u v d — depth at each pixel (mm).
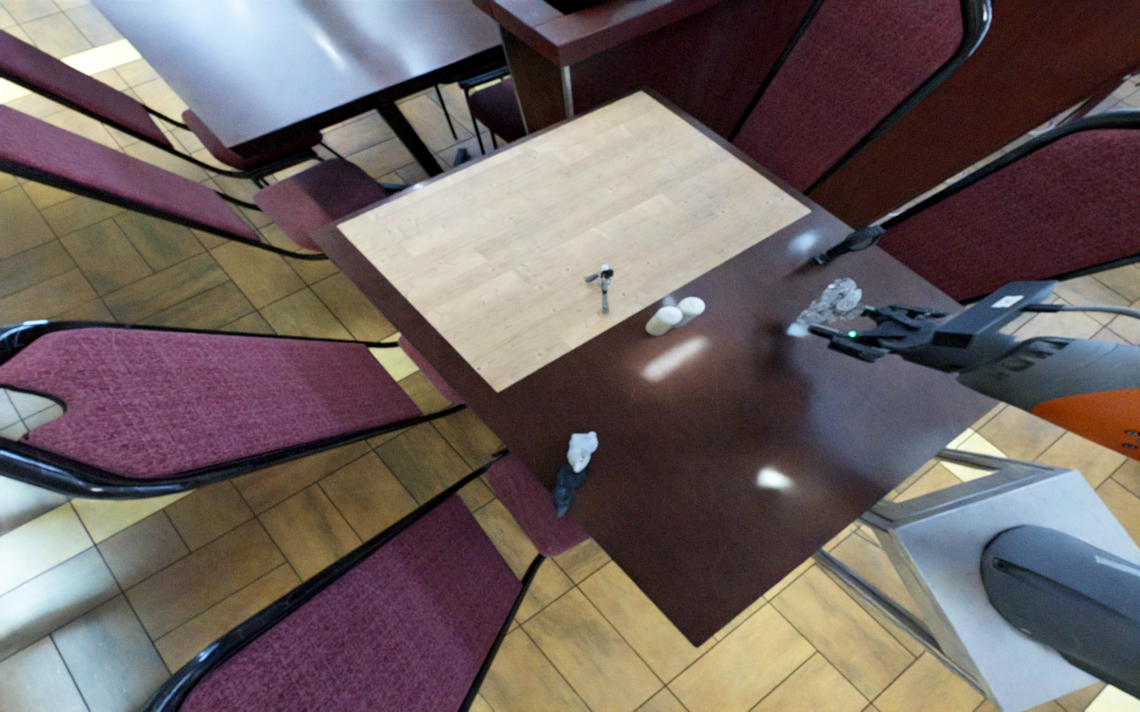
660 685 926
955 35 449
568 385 418
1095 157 411
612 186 505
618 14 459
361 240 468
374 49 575
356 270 456
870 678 942
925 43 468
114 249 1263
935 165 891
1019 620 369
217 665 260
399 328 434
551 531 612
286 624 297
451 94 1525
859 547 1036
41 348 289
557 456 393
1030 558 375
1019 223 499
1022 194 477
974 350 260
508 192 497
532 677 924
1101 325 1272
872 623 979
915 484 1092
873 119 569
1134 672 299
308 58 566
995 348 251
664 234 483
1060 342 227
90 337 319
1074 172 431
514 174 507
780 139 692
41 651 914
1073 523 418
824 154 658
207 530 1006
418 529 470
